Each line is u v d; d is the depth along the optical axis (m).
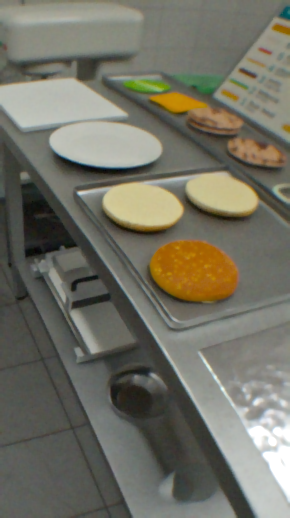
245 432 0.334
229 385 0.365
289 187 0.550
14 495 1.123
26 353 1.425
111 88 0.839
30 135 0.694
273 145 0.648
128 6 1.215
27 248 1.595
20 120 0.708
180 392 0.380
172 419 1.004
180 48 1.413
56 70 1.023
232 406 0.351
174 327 0.405
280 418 0.338
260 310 0.417
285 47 0.611
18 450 1.210
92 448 1.194
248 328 0.404
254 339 0.395
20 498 1.116
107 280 0.486
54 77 1.464
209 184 0.533
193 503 0.862
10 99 0.783
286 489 0.296
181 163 0.611
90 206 0.544
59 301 1.180
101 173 0.599
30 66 1.010
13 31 0.884
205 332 0.406
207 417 0.348
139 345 1.121
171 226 0.496
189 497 0.873
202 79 0.871
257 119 0.703
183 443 0.960
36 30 0.883
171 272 0.429
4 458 1.197
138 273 0.440
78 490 1.117
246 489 0.302
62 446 1.207
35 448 1.210
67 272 1.178
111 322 1.122
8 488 1.137
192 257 0.437
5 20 0.882
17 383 1.355
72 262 1.193
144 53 1.419
